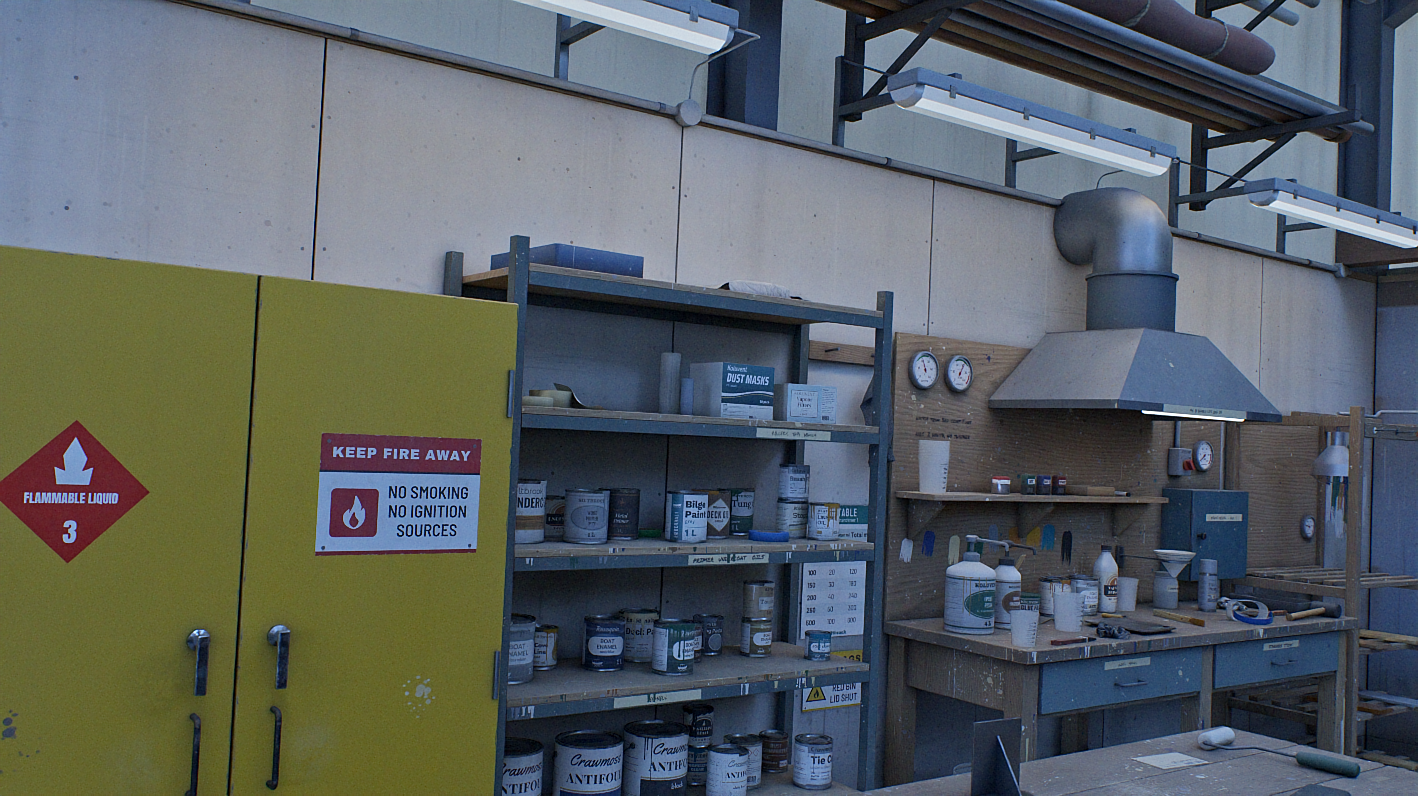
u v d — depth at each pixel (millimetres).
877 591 3410
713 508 3297
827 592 3838
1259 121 4868
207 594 2221
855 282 3920
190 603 2203
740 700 3638
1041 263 4469
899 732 3911
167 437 2181
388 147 2997
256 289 2275
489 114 3158
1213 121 4960
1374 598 5904
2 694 2028
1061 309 4537
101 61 2618
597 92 3321
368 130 2967
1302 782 2172
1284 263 5472
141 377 2156
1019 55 4241
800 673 3243
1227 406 4198
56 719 2075
